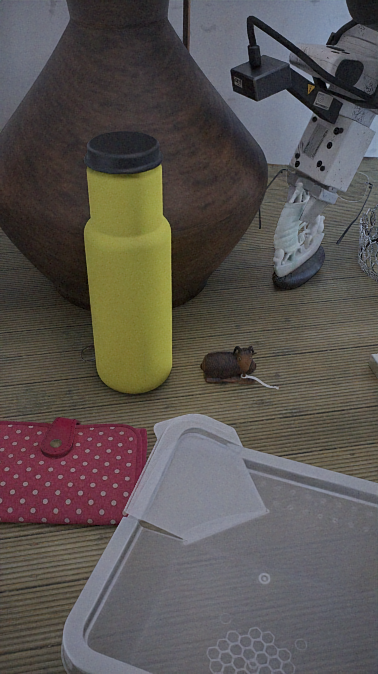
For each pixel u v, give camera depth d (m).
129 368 0.600
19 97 0.986
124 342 0.582
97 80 0.608
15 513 0.502
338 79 0.632
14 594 0.460
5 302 0.760
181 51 0.644
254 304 0.761
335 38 0.679
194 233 0.628
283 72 0.617
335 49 0.653
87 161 0.510
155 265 0.546
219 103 0.672
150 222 0.530
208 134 0.638
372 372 0.662
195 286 0.737
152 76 0.614
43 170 0.617
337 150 0.692
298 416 0.609
